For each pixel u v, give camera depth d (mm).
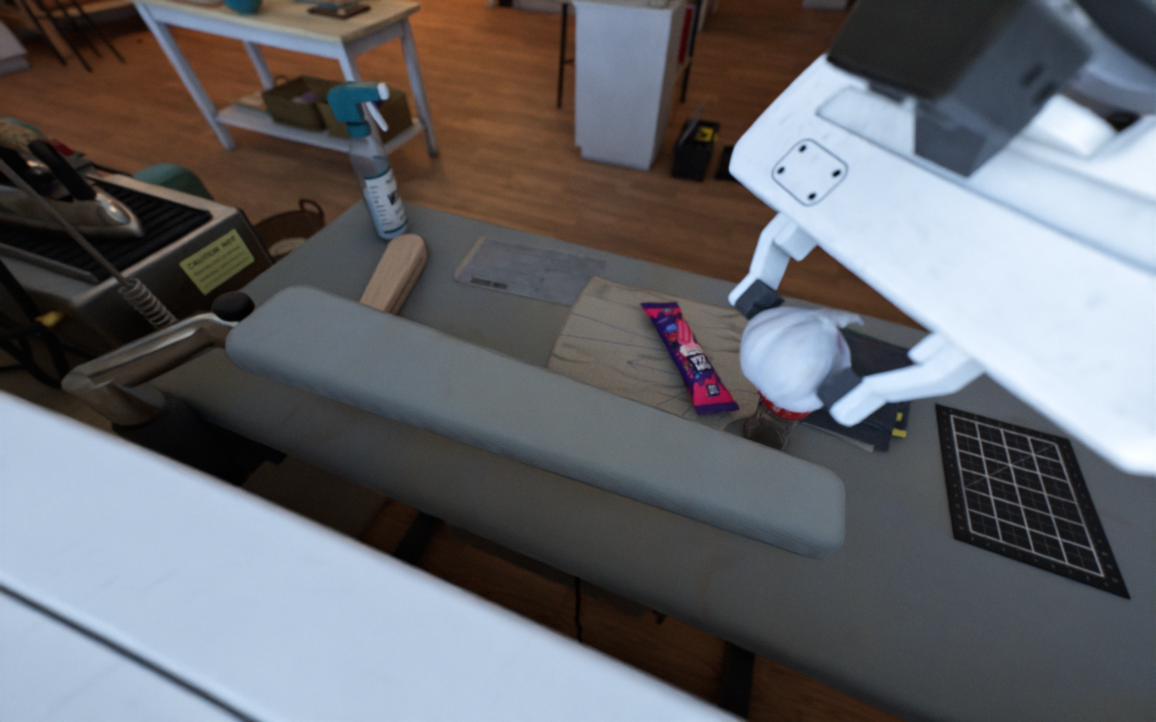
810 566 459
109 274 643
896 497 507
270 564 169
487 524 486
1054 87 124
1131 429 125
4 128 595
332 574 167
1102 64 170
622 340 654
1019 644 422
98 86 3414
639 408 379
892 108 191
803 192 208
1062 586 454
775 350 204
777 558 464
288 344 420
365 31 2113
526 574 1298
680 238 2342
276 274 739
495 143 2997
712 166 2831
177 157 2803
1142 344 127
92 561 170
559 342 650
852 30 133
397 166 2788
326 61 3909
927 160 165
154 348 488
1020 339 144
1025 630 429
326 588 164
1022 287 146
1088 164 143
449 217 849
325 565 169
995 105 122
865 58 129
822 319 206
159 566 169
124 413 498
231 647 153
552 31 4547
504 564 1315
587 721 141
